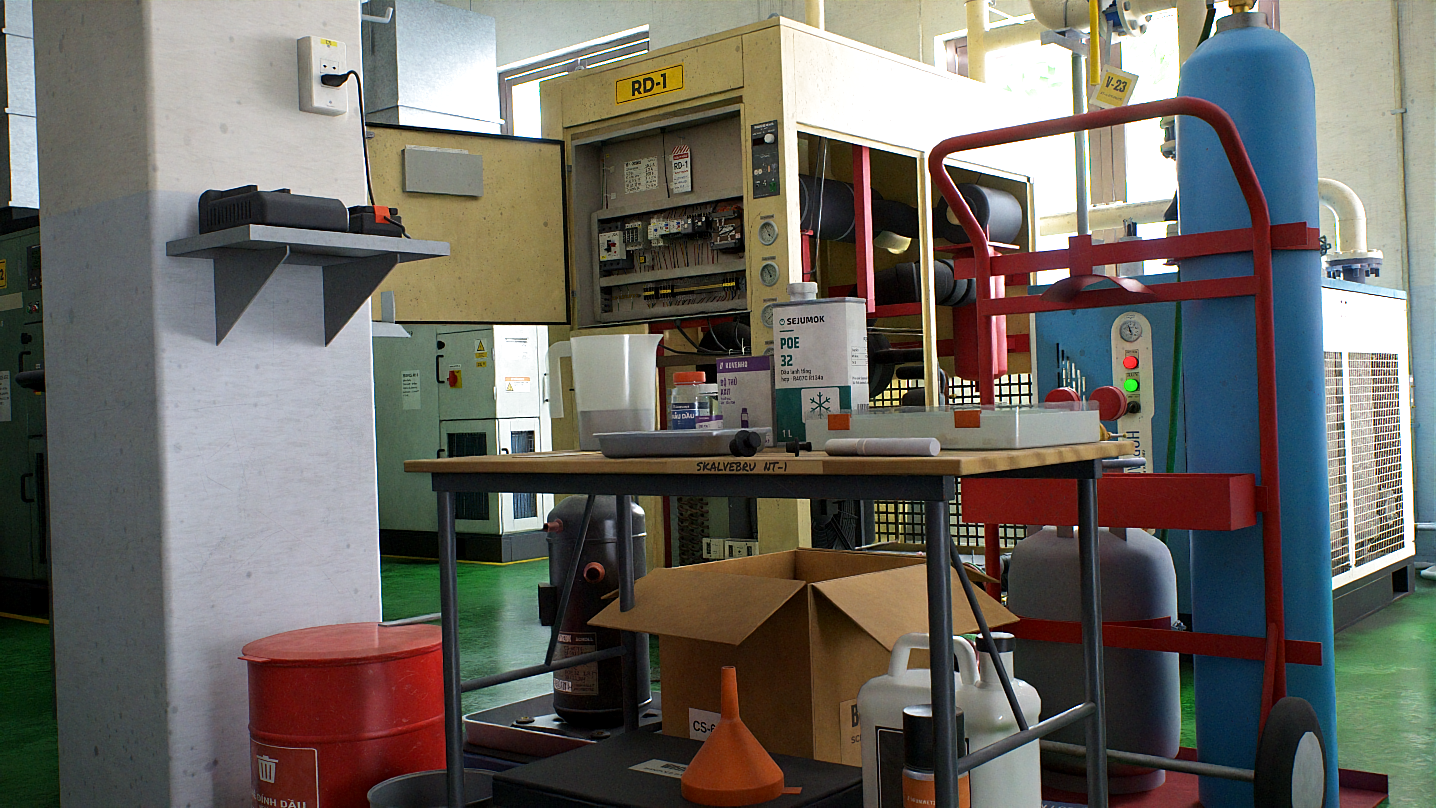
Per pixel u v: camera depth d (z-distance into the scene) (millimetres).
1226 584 2176
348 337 2330
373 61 7300
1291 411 2140
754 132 3988
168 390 2077
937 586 1223
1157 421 3551
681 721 2003
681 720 2002
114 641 2175
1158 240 2220
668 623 1840
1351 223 4530
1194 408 2227
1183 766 2093
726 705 1558
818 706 1821
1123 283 2145
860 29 6700
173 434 2081
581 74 4451
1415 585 4716
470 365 6599
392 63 7193
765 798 1520
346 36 2344
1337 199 4555
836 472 1268
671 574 1987
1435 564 4932
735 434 1470
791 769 1650
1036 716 1450
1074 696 2351
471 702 3346
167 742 2072
